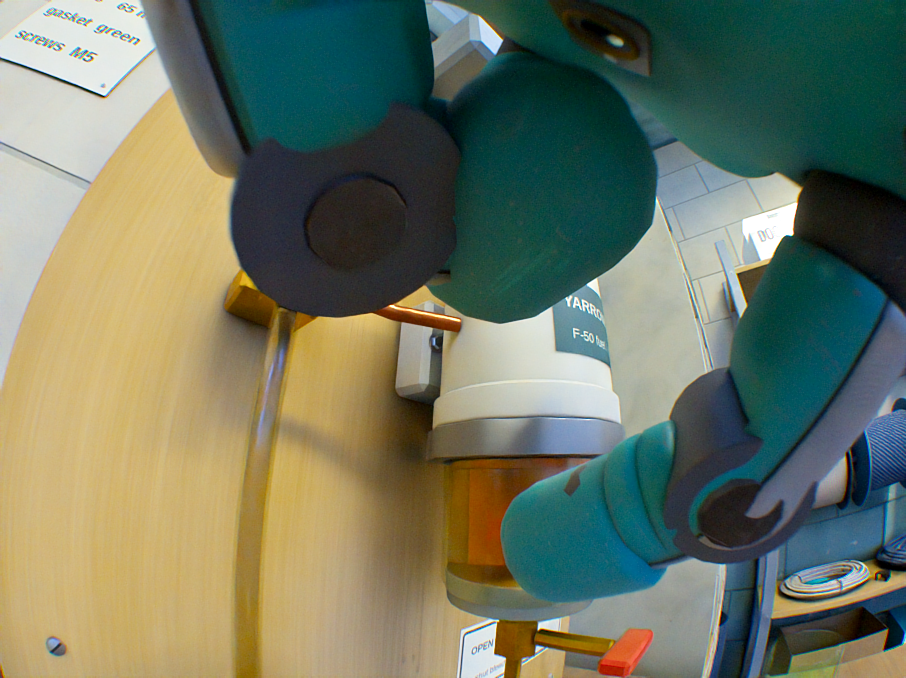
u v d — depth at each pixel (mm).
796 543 710
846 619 371
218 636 108
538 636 129
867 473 457
